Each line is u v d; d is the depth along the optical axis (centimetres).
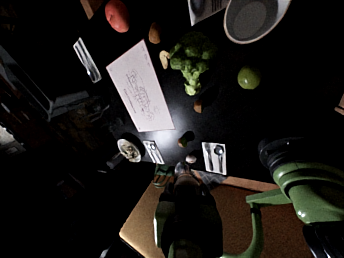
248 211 80.9
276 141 35.8
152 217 97.4
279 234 66.9
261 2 26.1
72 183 461.2
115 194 320.1
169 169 105.8
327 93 28.8
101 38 51.5
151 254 77.4
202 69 29.4
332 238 19.1
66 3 133.3
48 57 92.7
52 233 328.4
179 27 36.0
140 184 221.3
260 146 41.0
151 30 35.4
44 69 88.6
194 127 52.9
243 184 94.9
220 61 35.6
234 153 50.2
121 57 51.6
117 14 36.2
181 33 36.5
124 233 94.1
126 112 70.8
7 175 623.5
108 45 51.7
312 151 29.6
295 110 33.3
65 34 159.8
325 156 27.8
